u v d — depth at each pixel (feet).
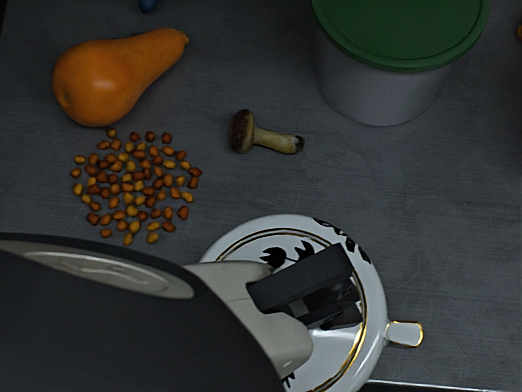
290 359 1.359
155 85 2.689
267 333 1.307
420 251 2.518
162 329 0.657
